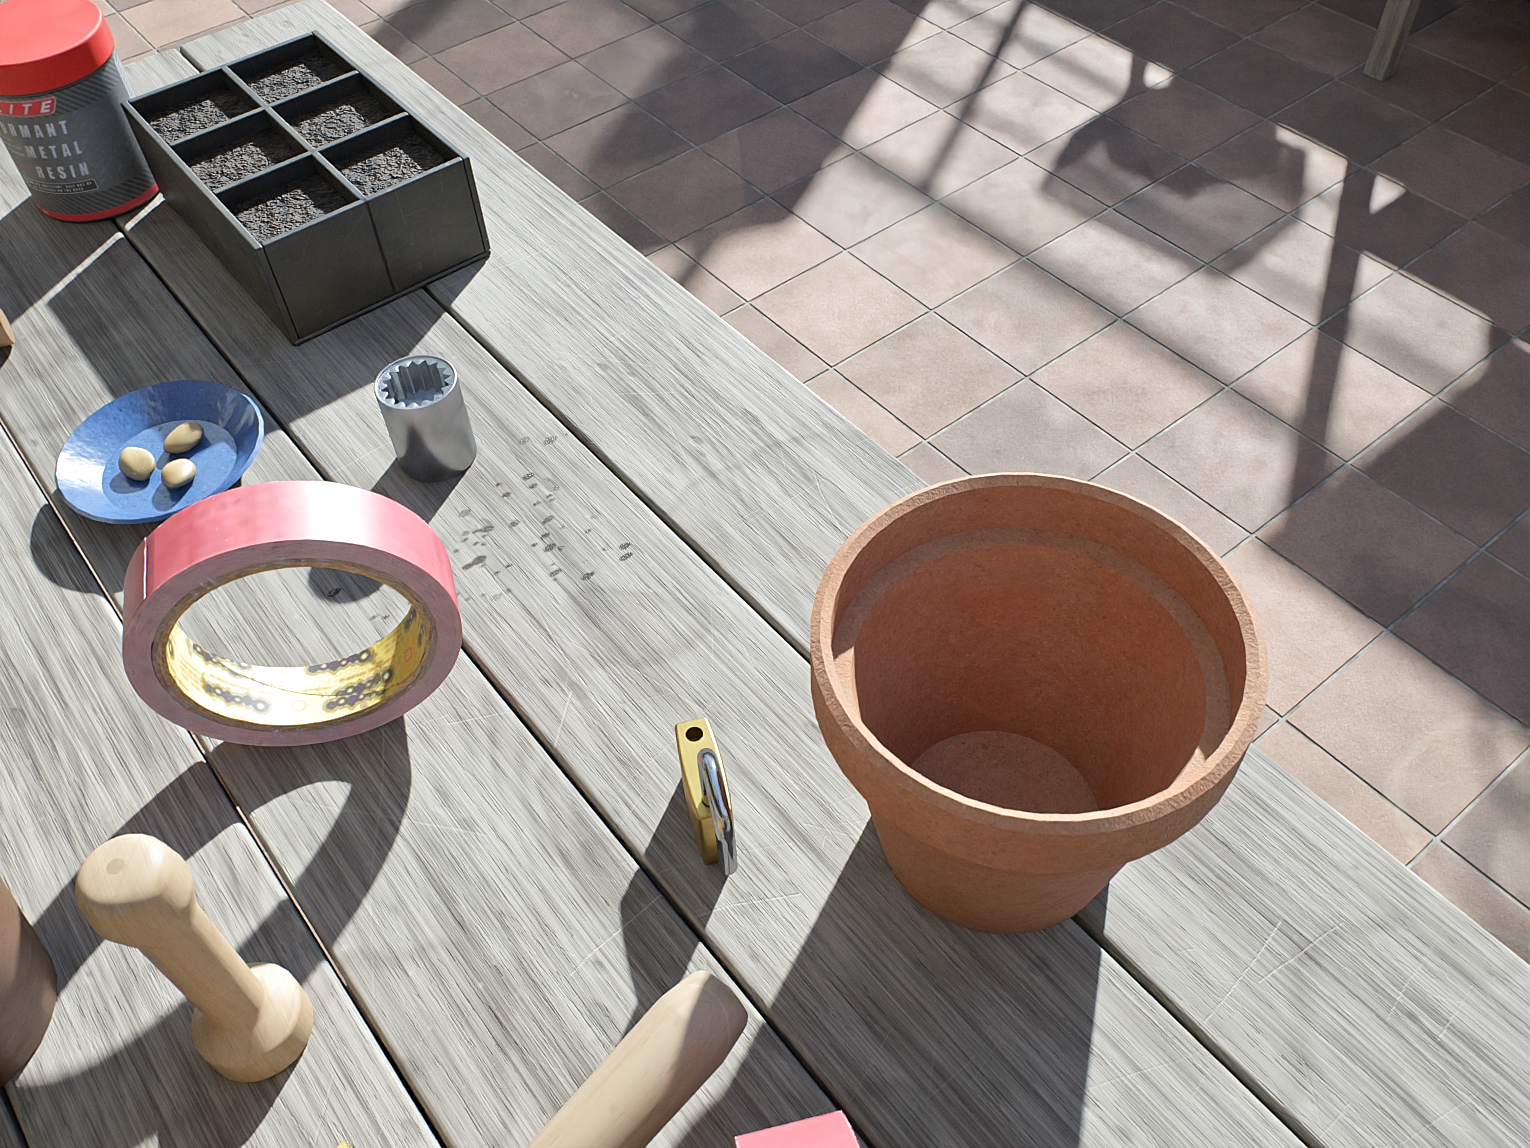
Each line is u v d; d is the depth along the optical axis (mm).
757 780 487
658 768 492
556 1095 416
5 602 556
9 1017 411
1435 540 1666
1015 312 1983
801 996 434
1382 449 1772
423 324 664
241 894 465
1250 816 470
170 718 470
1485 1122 401
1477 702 1509
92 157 704
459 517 578
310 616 545
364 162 671
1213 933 443
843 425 606
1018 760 480
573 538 568
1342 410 1823
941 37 2511
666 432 608
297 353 654
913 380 1894
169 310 679
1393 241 2059
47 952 447
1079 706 463
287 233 617
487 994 438
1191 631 407
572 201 729
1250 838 465
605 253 697
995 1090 412
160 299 685
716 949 447
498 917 456
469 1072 422
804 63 2468
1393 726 1493
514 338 655
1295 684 1534
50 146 693
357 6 2675
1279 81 2368
